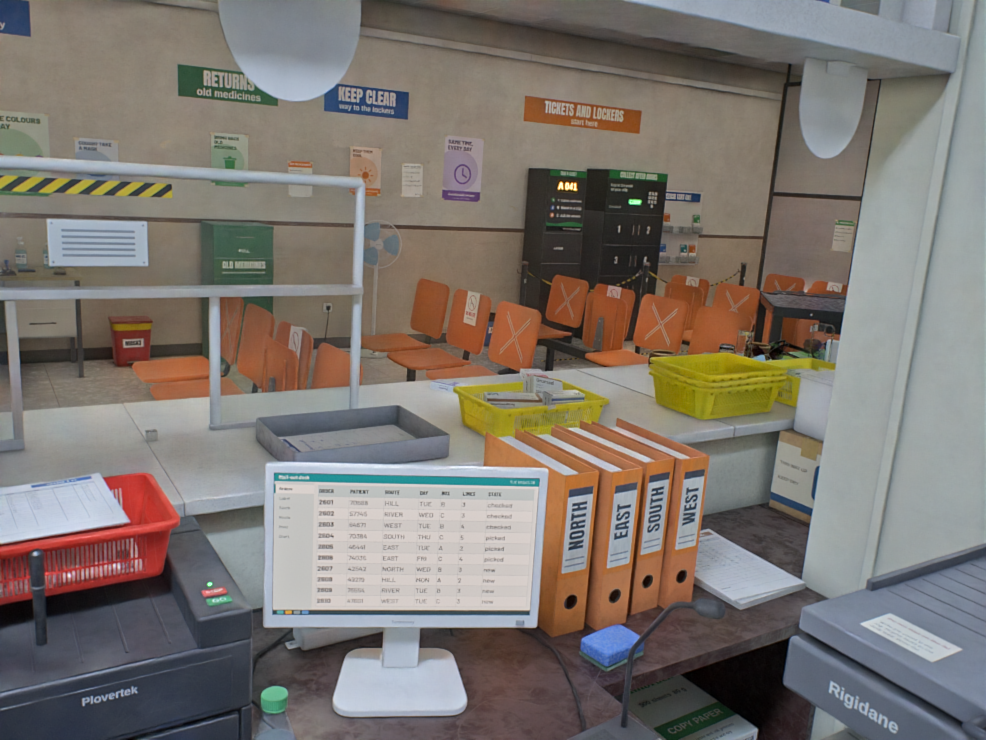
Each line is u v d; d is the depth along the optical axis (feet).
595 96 28.181
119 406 6.498
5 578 3.839
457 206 26.420
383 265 25.563
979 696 2.832
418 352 18.185
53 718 3.422
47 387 19.058
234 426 6.123
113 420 6.140
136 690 3.577
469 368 16.874
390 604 4.387
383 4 23.775
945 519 5.137
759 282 29.775
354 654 4.713
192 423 6.188
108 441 5.677
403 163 25.152
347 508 4.263
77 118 20.504
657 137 29.937
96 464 5.236
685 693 6.468
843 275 26.946
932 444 5.178
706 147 31.240
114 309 21.906
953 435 5.062
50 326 19.486
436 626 4.442
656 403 7.649
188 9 21.232
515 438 5.805
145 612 3.957
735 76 31.198
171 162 21.825
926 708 2.963
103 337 21.919
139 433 5.885
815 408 7.164
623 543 5.194
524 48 26.398
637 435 5.952
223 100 22.140
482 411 6.250
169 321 22.687
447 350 26.058
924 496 5.243
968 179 4.892
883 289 5.392
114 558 4.096
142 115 21.229
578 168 28.476
